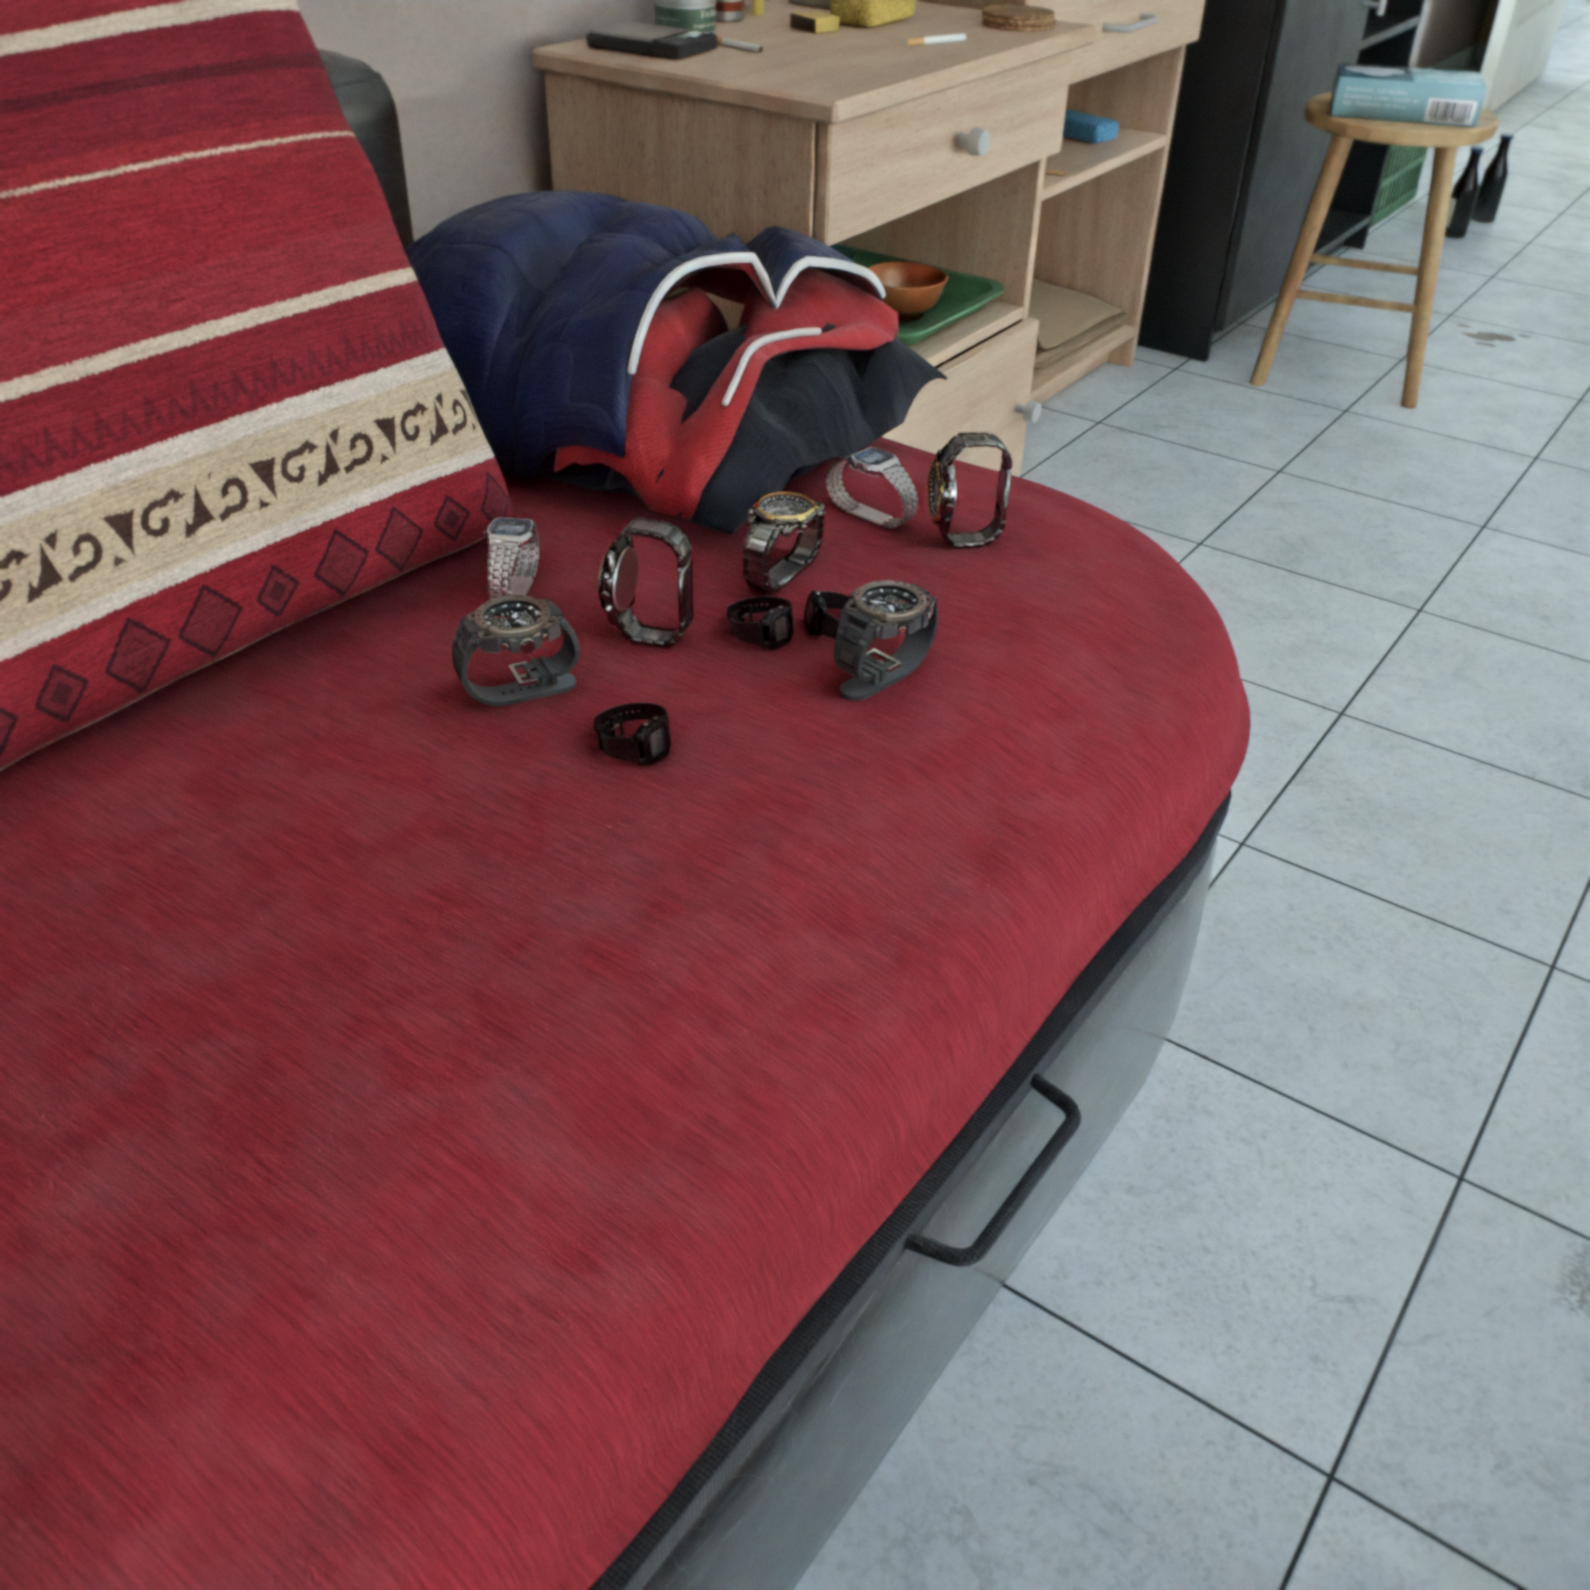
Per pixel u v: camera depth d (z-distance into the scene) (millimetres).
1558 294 3125
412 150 1627
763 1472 761
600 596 990
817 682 982
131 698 912
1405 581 2078
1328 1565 973
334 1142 662
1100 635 1051
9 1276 603
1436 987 1417
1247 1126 1273
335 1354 588
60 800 861
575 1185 663
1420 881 1545
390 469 1018
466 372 1199
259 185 924
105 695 890
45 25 834
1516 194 3771
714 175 1623
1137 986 1067
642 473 1136
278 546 953
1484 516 2252
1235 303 2715
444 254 1212
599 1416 602
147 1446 548
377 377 991
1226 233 2621
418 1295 612
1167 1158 1243
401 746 915
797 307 1271
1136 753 967
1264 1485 1016
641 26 1686
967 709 960
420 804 868
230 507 924
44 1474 539
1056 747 955
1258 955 1448
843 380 1261
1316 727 1775
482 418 1202
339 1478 558
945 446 1107
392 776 891
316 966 754
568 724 940
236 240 908
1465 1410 1064
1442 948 1462
